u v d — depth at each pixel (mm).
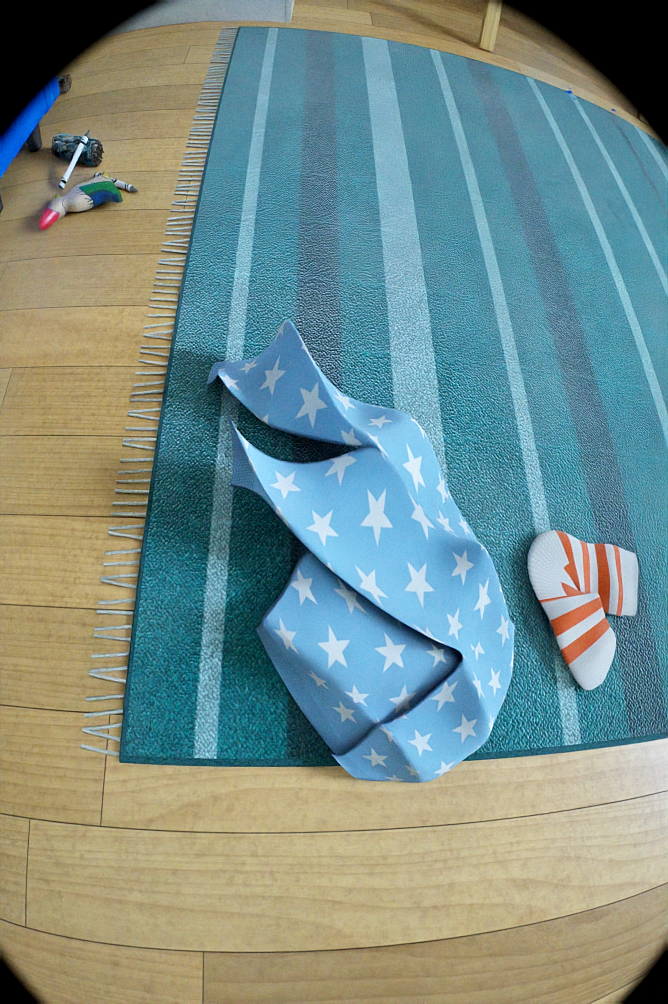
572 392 547
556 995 339
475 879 368
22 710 370
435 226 618
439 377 528
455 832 379
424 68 788
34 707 372
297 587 403
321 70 740
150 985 316
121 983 313
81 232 556
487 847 378
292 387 449
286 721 390
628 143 829
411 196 635
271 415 464
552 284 610
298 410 446
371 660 367
